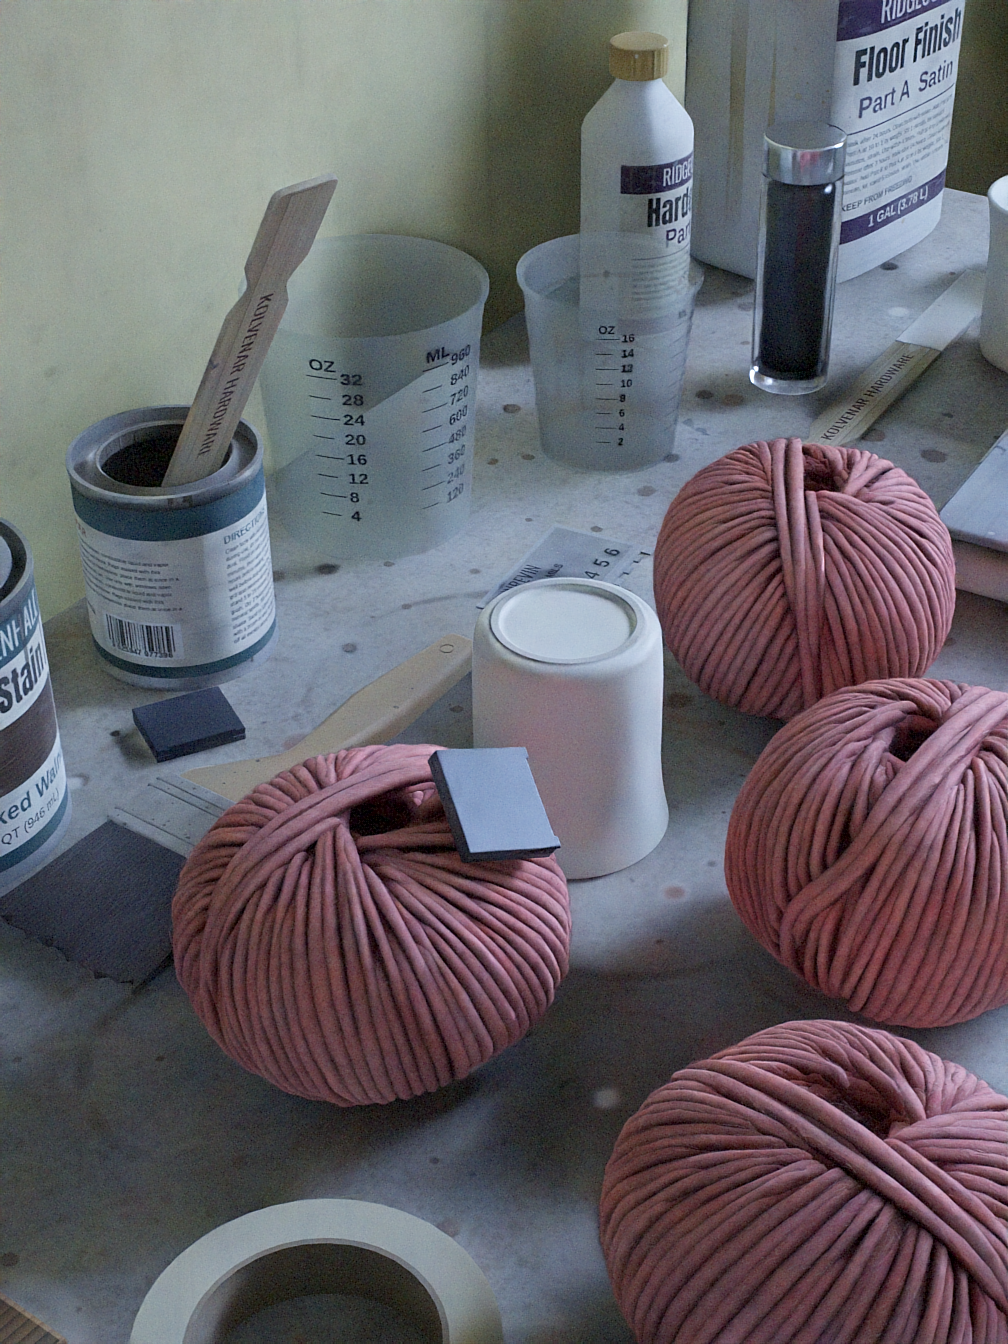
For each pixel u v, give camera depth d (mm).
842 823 743
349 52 1134
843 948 742
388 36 1157
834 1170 597
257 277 809
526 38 1269
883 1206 590
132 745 938
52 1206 724
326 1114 757
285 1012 705
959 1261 585
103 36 981
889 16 1229
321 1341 677
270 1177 733
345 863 713
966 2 1801
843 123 1246
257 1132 750
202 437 904
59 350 1021
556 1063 776
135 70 1005
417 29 1177
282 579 1047
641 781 852
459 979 710
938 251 1354
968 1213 593
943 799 737
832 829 743
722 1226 596
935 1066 637
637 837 862
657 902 847
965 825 732
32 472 1032
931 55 1278
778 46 1226
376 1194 726
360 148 1168
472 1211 720
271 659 991
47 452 1036
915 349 1234
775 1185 596
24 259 983
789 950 768
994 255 1187
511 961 722
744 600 884
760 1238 592
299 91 1109
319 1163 738
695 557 904
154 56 1012
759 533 891
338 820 725
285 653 994
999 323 1197
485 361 1237
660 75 1168
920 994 740
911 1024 757
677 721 946
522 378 1219
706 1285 596
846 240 1291
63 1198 727
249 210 1106
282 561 1061
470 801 721
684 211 1207
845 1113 630
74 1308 689
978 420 1170
